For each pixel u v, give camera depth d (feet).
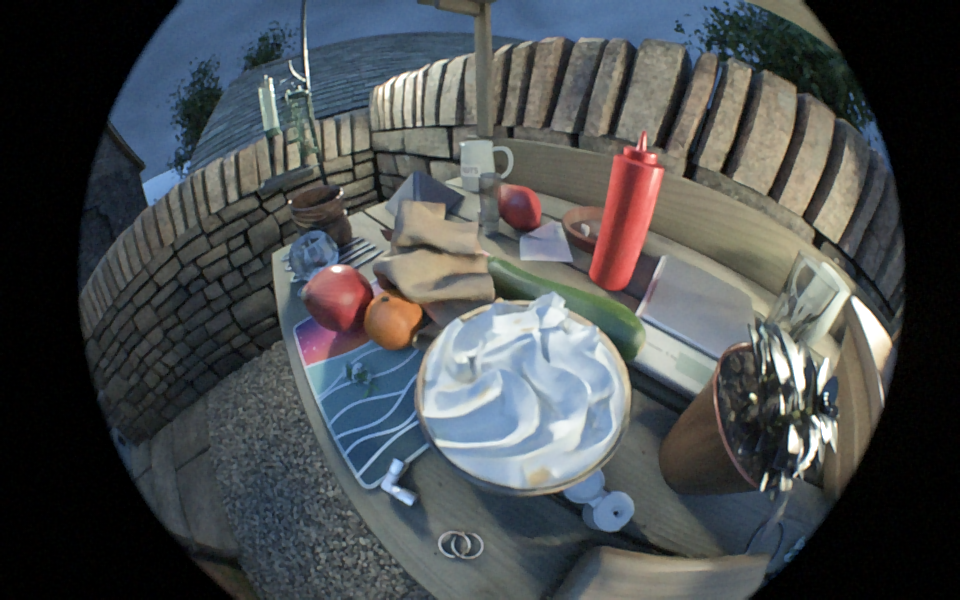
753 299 0.824
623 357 0.549
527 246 1.215
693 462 0.277
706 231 1.085
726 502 0.244
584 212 1.410
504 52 1.543
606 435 0.198
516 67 1.540
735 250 0.977
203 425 1.873
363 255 1.196
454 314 0.718
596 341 0.226
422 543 0.303
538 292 0.741
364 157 3.957
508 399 0.215
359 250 1.239
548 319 0.287
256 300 3.297
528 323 0.296
